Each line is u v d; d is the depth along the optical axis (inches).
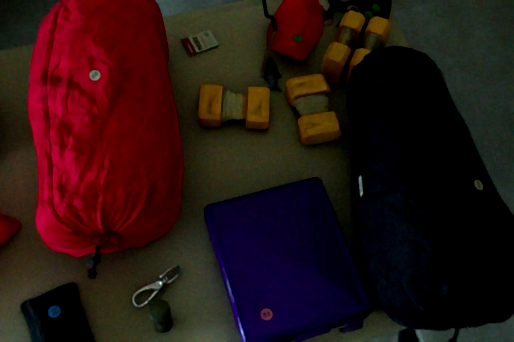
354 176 45.01
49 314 41.48
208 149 49.71
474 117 87.03
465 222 38.35
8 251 45.31
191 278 44.85
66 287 43.32
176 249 45.81
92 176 39.80
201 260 45.49
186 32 54.99
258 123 49.54
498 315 40.76
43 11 93.05
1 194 47.34
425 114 41.83
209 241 46.17
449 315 39.47
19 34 90.96
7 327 42.84
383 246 40.34
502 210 39.73
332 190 48.42
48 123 41.70
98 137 40.92
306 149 50.01
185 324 43.33
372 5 54.66
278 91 52.46
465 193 39.31
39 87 42.24
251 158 49.47
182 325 43.30
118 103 41.81
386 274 40.55
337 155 49.85
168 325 42.17
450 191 39.25
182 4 94.56
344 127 51.07
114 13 44.91
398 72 44.67
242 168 49.03
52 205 39.78
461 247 37.84
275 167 49.17
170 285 44.56
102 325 43.11
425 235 38.31
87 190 39.48
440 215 38.53
